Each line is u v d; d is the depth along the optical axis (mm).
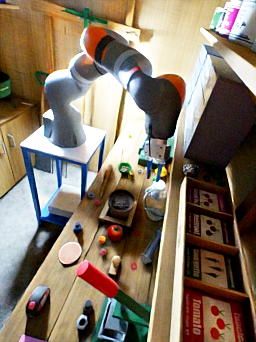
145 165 1244
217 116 582
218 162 676
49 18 1406
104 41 673
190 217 460
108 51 669
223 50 385
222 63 725
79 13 1289
